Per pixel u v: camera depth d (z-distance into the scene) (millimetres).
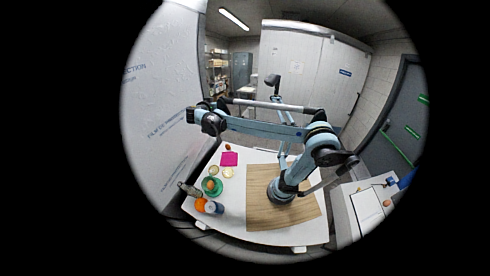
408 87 402
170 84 230
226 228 177
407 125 408
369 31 755
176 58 224
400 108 527
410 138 340
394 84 577
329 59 1090
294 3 791
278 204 297
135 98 95
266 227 210
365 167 897
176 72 245
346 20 808
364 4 347
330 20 992
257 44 2723
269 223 228
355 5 436
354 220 146
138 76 93
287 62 1290
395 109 604
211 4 675
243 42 2716
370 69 1004
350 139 1400
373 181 288
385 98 744
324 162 119
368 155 925
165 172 186
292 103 1607
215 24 1397
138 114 109
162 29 112
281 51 1219
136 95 97
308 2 707
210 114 180
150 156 137
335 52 1021
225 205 277
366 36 923
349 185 316
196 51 315
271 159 587
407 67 370
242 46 2792
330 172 1186
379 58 774
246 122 187
